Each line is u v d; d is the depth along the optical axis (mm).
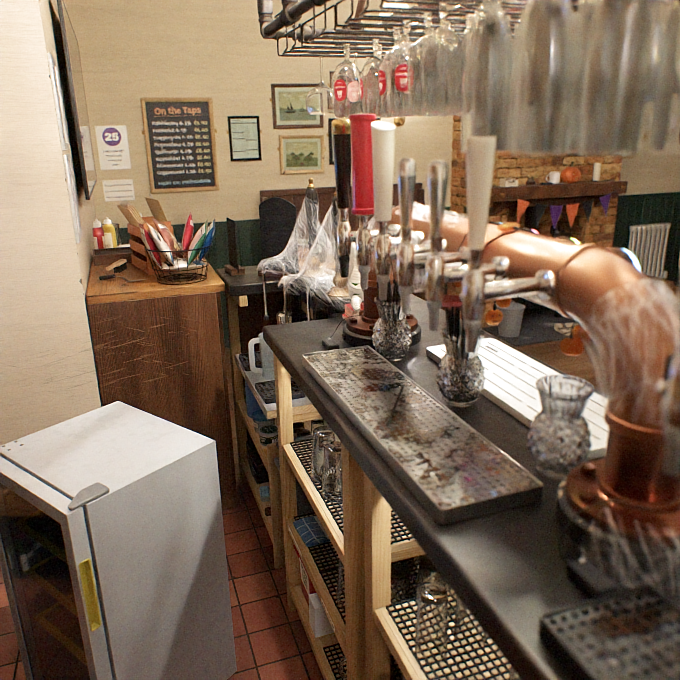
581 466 989
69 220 2348
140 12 4281
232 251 2738
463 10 1119
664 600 757
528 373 1492
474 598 822
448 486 1052
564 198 5399
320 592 1818
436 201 1006
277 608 2311
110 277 2694
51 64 2196
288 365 1694
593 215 5561
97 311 2476
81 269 2490
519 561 871
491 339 1738
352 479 1405
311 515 2186
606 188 5289
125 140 4477
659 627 746
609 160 5448
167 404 2683
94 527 1495
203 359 2678
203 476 1752
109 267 2757
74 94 2642
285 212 2548
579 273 930
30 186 2272
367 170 1285
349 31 1301
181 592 1764
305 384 1541
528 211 5544
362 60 4870
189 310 2597
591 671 661
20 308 2380
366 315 1791
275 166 4885
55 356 2473
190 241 2692
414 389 1396
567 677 685
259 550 2637
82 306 2452
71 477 1589
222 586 1897
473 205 892
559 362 4682
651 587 776
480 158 865
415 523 982
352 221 5179
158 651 1733
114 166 4502
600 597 759
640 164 6031
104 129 4412
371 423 1237
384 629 1298
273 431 2551
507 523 956
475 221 898
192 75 4502
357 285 1960
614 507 896
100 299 2467
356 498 1424
